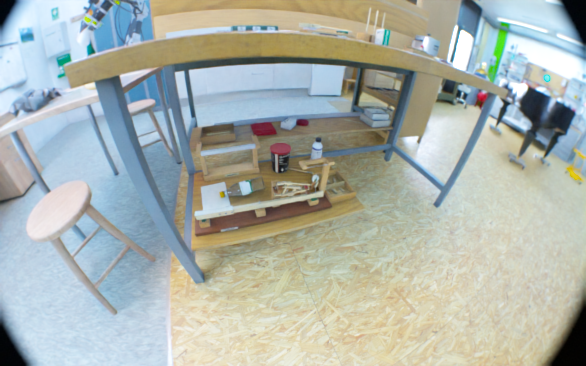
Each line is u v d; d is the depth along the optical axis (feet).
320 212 2.866
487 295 2.110
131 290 2.153
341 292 2.456
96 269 2.251
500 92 2.005
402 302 2.277
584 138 5.949
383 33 1.886
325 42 1.060
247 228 2.576
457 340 1.697
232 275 2.594
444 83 13.706
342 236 3.231
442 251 2.910
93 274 2.171
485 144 7.261
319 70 8.972
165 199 3.674
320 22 2.778
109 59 0.718
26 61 3.752
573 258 2.050
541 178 5.216
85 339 1.406
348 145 5.809
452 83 14.331
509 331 1.531
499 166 5.623
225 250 2.912
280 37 0.974
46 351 0.999
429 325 1.955
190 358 1.641
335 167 4.848
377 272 2.686
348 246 3.071
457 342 1.675
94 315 1.705
